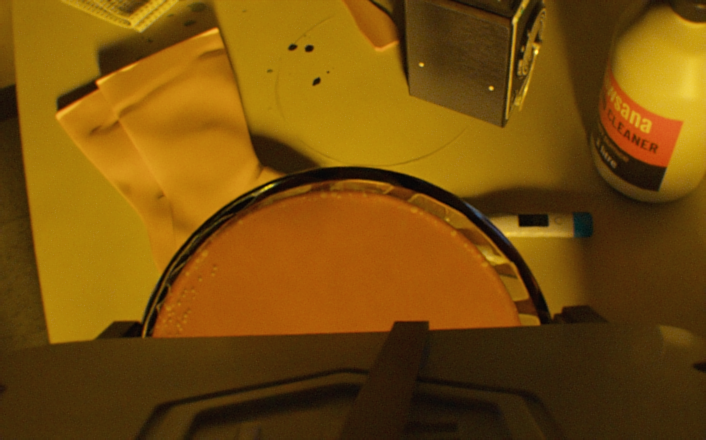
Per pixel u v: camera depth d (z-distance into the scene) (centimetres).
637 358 9.7
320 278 17.2
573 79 70.1
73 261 64.3
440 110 69.2
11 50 173.5
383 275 17.5
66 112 71.3
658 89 53.3
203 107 69.3
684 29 51.9
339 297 17.2
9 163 182.6
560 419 7.8
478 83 63.9
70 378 9.5
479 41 60.1
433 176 66.1
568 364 9.5
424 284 17.6
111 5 76.4
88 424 8.0
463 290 17.8
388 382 7.9
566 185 65.0
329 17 75.2
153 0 75.5
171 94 69.9
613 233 62.6
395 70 71.6
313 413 8.5
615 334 10.7
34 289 166.0
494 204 64.5
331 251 17.3
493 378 9.1
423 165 66.7
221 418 8.3
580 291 60.5
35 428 7.9
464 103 66.7
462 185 65.5
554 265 61.6
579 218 62.1
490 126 68.1
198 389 9.0
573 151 66.5
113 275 63.5
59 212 66.7
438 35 61.6
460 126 68.3
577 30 72.8
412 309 17.5
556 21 73.4
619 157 61.0
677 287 60.0
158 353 10.5
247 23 75.5
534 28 62.3
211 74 70.6
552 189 64.9
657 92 53.4
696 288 59.8
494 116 66.2
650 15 53.3
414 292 17.6
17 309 163.9
